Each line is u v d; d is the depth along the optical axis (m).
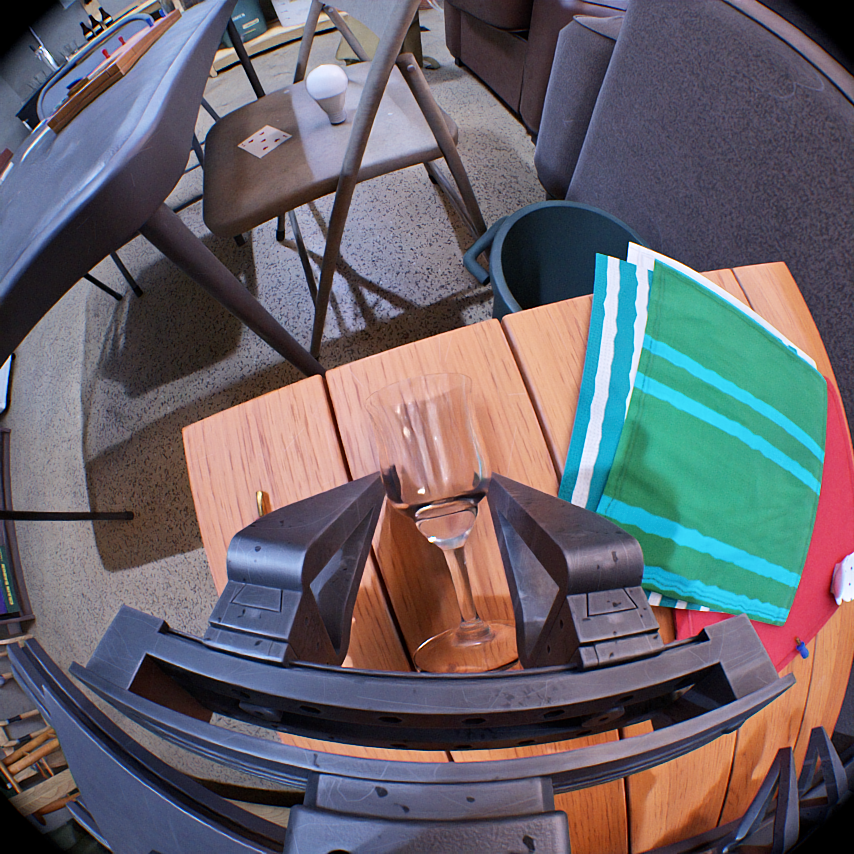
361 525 0.121
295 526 0.081
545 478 0.148
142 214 0.103
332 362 0.808
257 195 0.374
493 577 0.142
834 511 0.125
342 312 0.830
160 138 0.088
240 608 0.062
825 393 0.137
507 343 0.160
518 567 0.106
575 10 0.362
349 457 0.155
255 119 0.422
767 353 0.146
